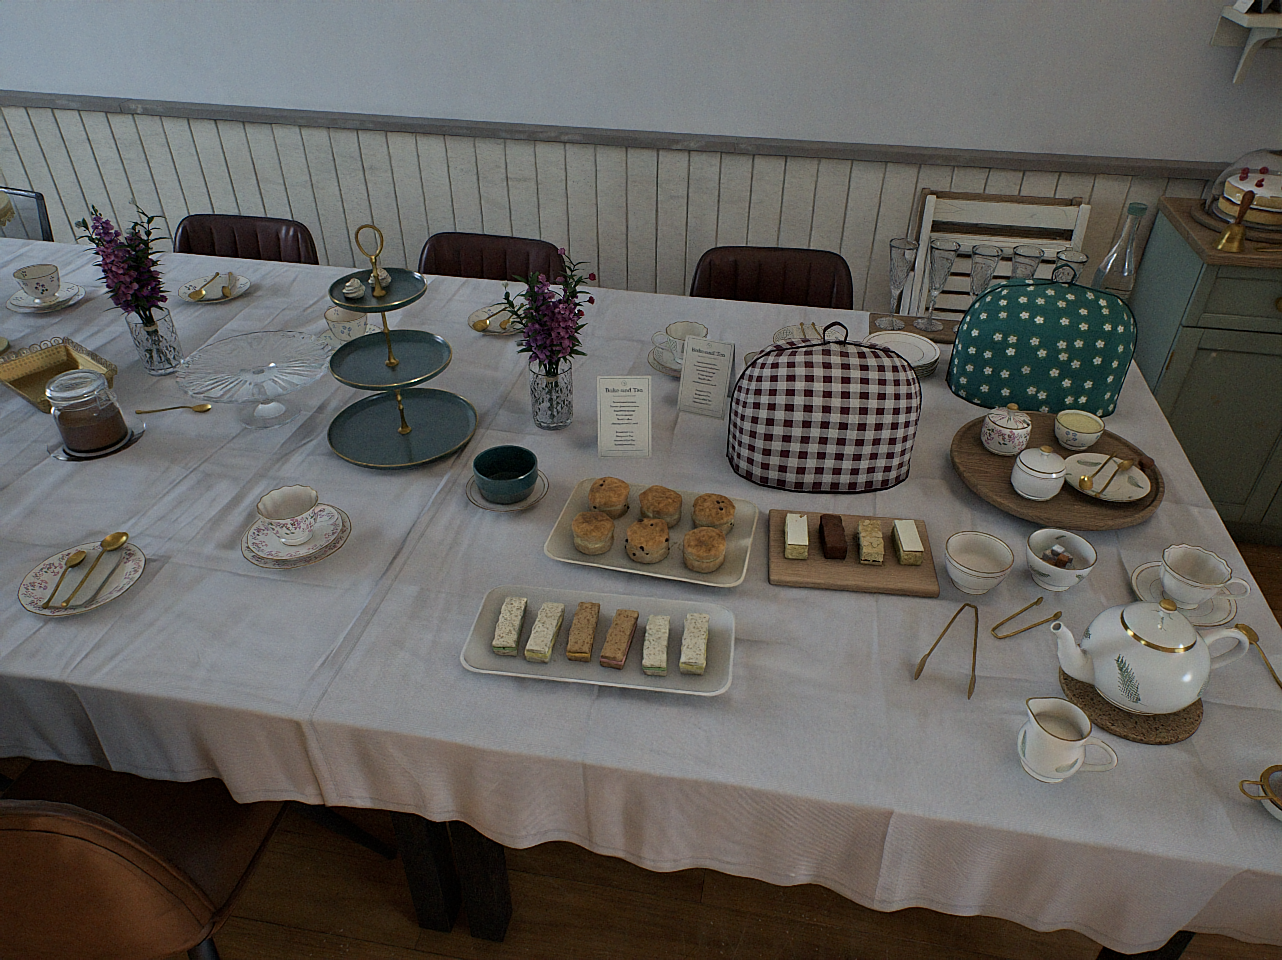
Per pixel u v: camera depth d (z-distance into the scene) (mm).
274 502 1394
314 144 2837
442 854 1566
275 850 1802
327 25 2667
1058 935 1680
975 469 1527
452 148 2766
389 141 2789
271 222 2472
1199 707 1150
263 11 2677
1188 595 1270
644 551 1349
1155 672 1078
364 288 1494
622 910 1708
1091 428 1563
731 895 1734
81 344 1943
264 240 2487
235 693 1162
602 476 1566
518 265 2390
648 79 2595
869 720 1139
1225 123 2408
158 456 1601
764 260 2343
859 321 2078
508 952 1642
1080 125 2469
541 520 1464
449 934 1668
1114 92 2411
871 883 1116
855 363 1457
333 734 1149
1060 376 1688
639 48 2552
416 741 1130
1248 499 2491
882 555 1344
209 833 1326
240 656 1215
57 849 995
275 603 1300
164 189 3021
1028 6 2333
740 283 2367
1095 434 1543
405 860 1544
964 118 2509
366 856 1792
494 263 2404
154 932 1159
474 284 2222
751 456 1531
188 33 2754
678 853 1165
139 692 1168
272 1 2657
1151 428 1710
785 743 1107
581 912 1704
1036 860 1055
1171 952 1311
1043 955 1650
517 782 1135
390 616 1278
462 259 2415
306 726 1143
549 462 1599
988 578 1284
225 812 1354
